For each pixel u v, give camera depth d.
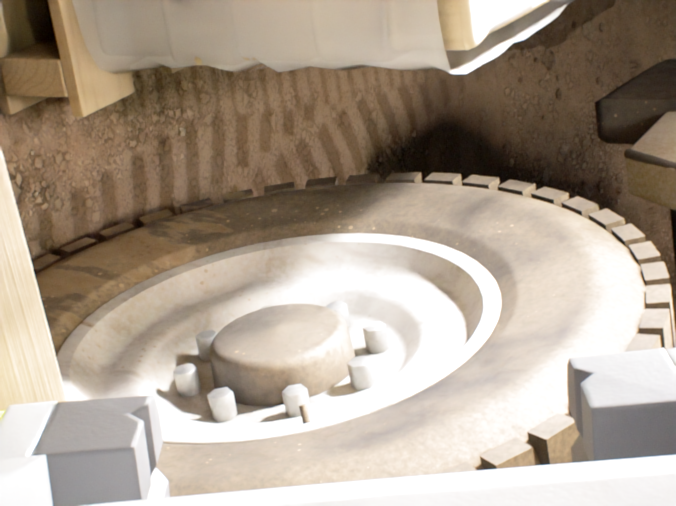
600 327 1.510
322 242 1.857
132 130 2.084
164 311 1.814
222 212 1.940
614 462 0.115
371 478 1.341
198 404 1.648
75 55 1.796
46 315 1.759
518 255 1.699
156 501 0.116
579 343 1.483
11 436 0.154
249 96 2.302
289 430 1.460
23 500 0.147
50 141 1.953
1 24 1.846
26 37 1.882
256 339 1.652
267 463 1.376
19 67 1.833
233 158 2.280
